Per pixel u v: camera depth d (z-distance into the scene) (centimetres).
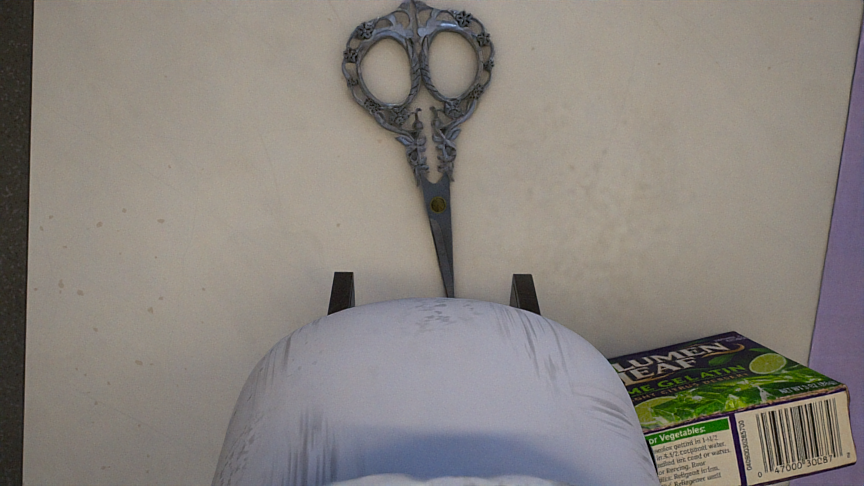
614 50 27.5
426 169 27.1
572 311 28.7
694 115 28.1
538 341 12.1
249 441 11.0
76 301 26.8
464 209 27.7
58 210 26.3
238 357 27.6
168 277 27.0
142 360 27.3
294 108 26.7
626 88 27.7
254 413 11.6
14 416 106.1
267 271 27.3
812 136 28.7
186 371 27.5
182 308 27.2
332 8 26.3
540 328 12.5
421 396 10.6
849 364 30.0
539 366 11.6
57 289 26.7
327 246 27.4
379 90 26.9
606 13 27.3
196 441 27.9
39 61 25.6
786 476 22.4
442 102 27.1
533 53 27.2
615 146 28.0
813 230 29.2
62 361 27.0
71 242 26.5
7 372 105.2
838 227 29.2
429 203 27.2
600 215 28.3
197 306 27.2
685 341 29.3
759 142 28.5
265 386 12.0
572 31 27.3
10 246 103.0
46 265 26.5
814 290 29.5
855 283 29.5
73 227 26.5
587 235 28.3
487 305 12.8
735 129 28.3
